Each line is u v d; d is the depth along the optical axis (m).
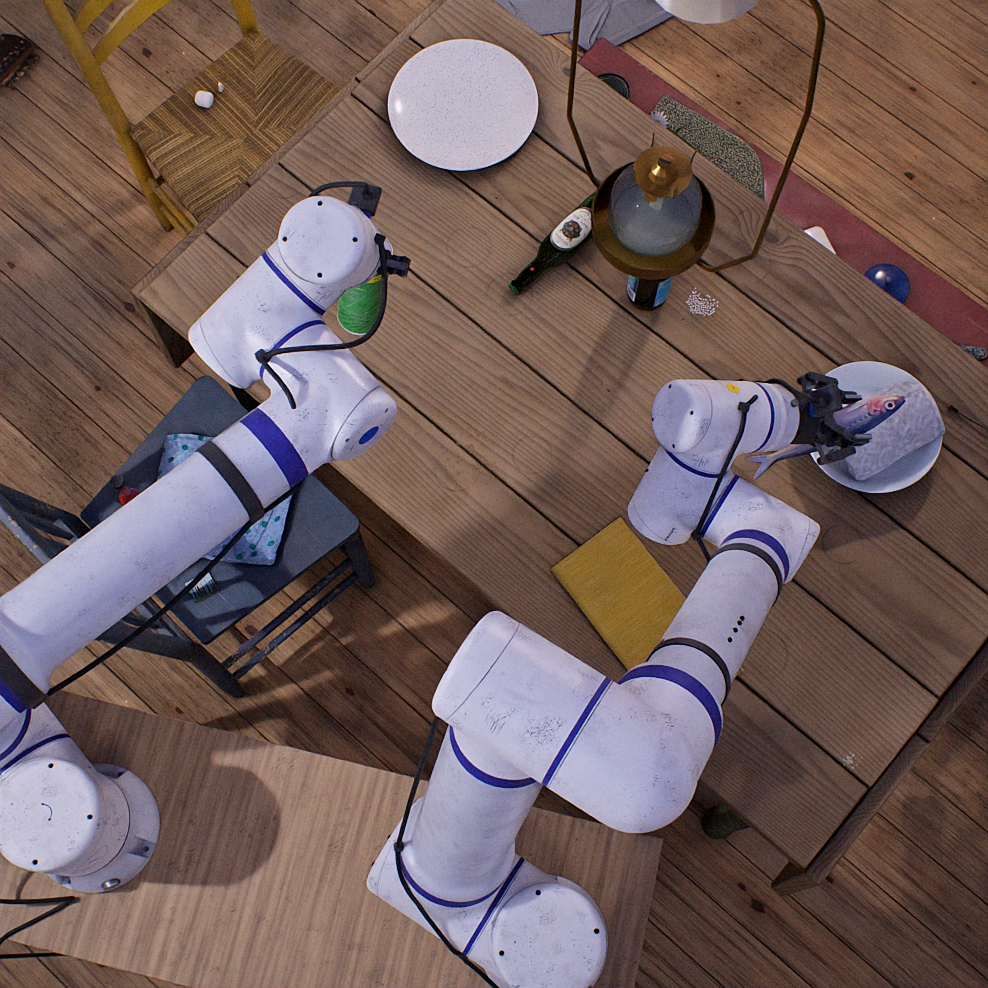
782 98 3.414
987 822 2.894
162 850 2.245
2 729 1.958
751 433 1.908
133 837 2.178
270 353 1.615
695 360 2.403
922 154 3.364
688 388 1.866
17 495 2.392
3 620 1.497
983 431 2.358
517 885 1.968
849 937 2.830
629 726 1.462
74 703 2.318
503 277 2.454
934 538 2.303
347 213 1.588
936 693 2.228
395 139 2.539
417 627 3.031
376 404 1.604
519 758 1.487
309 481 2.663
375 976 2.184
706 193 1.861
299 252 1.594
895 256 2.788
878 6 3.490
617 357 2.406
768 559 1.833
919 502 2.322
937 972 2.808
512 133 2.528
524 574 2.293
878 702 2.223
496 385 2.393
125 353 3.233
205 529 1.561
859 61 3.443
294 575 2.608
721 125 2.882
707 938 2.832
